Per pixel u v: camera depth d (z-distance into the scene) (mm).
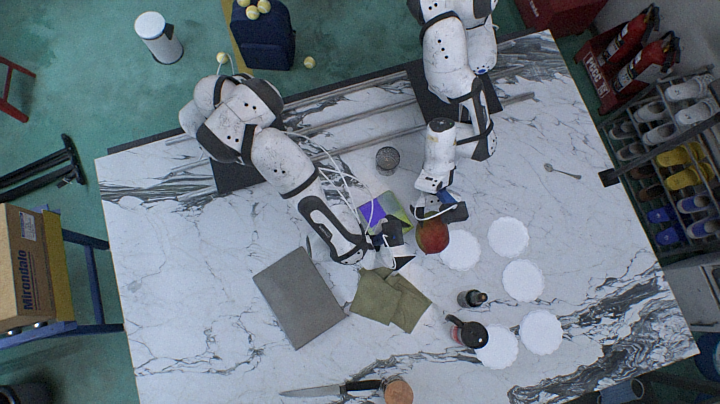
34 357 2326
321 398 1459
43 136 2618
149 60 2737
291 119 1690
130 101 2672
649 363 1487
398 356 1491
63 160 2558
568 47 2767
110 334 2356
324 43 2767
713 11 2011
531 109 1703
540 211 1609
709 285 1979
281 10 2359
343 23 2801
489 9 1027
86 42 2765
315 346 1497
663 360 1489
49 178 2503
